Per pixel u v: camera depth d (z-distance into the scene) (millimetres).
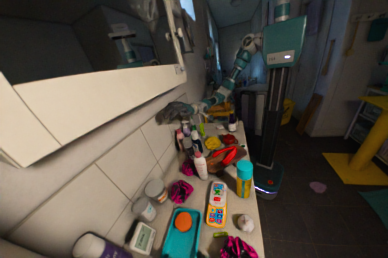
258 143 1942
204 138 861
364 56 1128
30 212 187
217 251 318
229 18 3193
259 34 607
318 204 1005
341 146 1504
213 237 349
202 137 858
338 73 1289
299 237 844
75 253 214
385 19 881
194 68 1230
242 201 428
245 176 362
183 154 745
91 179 295
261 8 2387
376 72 1164
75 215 253
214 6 2330
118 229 356
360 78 1246
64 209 234
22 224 170
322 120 1632
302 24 478
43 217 199
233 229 358
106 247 260
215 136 855
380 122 887
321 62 1473
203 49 1679
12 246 139
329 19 1232
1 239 136
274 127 959
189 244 342
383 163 1134
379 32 945
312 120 1759
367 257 619
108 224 327
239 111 3215
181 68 500
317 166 1342
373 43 1045
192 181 552
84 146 290
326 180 1173
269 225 965
